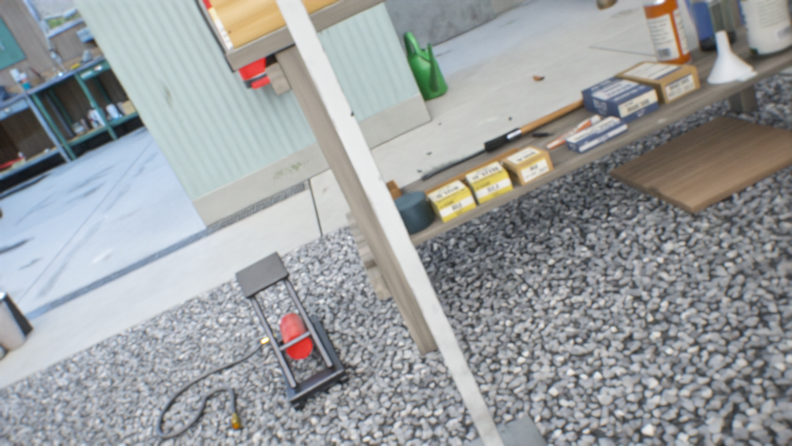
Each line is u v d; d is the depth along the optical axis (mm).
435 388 1102
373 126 2580
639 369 945
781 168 1249
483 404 835
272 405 1264
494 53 3251
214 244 2343
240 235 2310
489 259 1424
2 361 2161
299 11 644
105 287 2429
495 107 2411
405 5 4054
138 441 1357
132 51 2347
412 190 1388
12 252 3882
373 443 1043
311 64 662
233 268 2035
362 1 967
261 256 2026
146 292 2179
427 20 4104
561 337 1079
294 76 992
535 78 2508
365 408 1136
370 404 1136
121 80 2372
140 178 4362
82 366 1836
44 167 8017
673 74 1232
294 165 2574
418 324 1169
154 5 2312
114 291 2338
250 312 1696
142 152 5562
